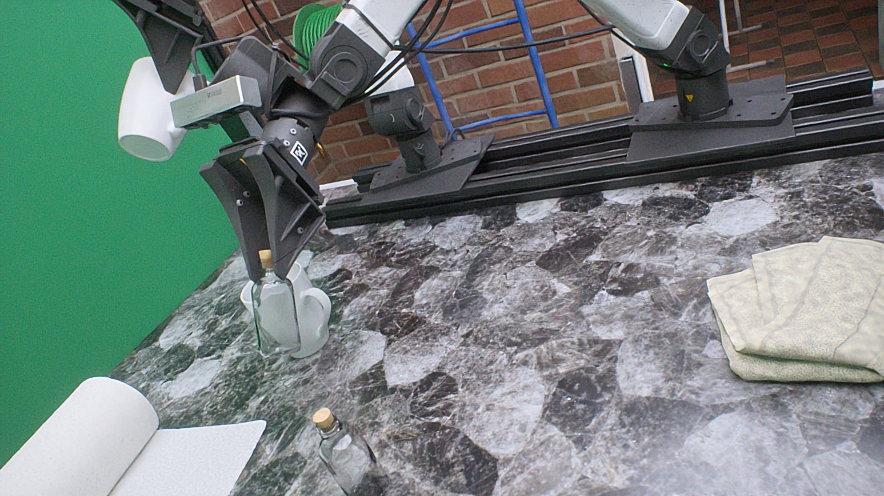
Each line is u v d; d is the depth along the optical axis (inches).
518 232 33.06
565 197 34.42
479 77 82.74
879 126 26.77
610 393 21.42
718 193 29.30
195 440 27.83
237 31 85.30
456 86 84.82
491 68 81.39
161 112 27.72
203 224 43.67
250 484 24.16
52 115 35.17
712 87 30.35
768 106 30.06
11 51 33.58
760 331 19.23
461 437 22.22
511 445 21.08
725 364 20.67
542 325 25.83
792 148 28.87
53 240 34.52
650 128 33.31
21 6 34.28
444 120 78.11
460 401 23.79
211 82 23.80
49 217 34.45
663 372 21.35
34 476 23.83
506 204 36.32
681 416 19.58
